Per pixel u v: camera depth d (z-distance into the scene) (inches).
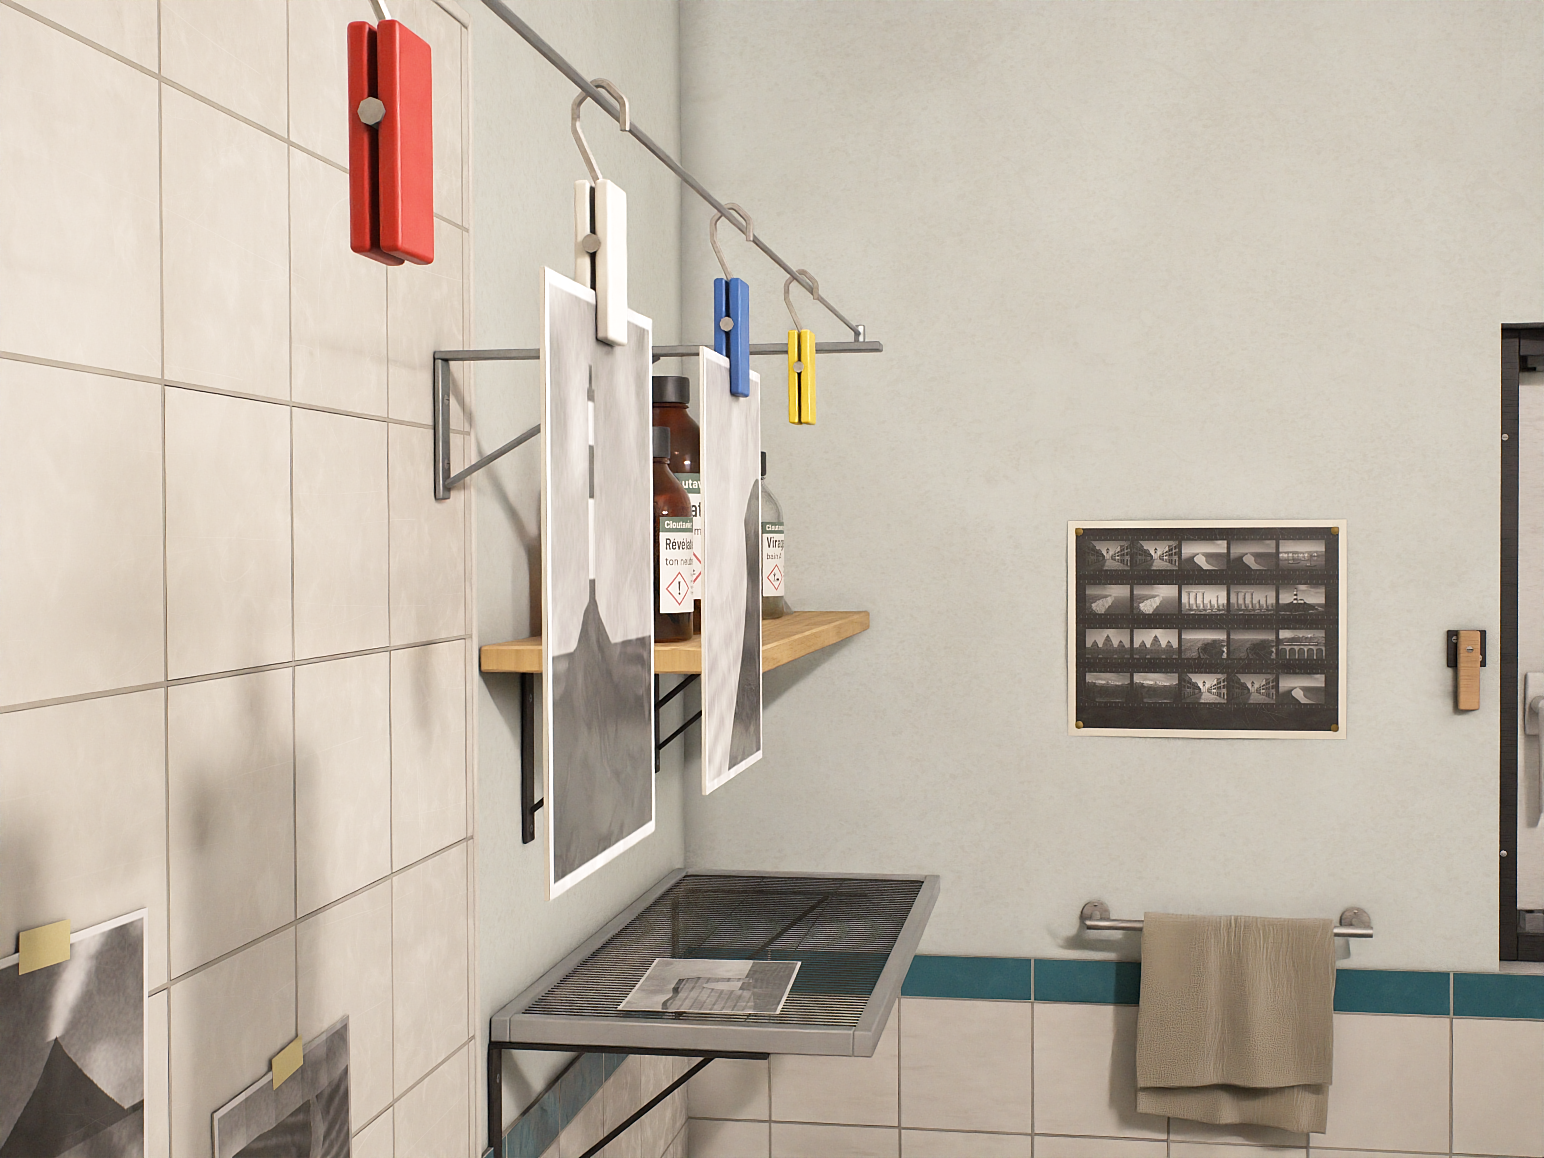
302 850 42.52
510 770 58.92
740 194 83.43
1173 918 78.56
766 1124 83.92
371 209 15.74
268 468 40.77
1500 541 80.29
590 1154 56.45
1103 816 81.35
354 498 45.56
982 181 81.66
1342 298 79.27
